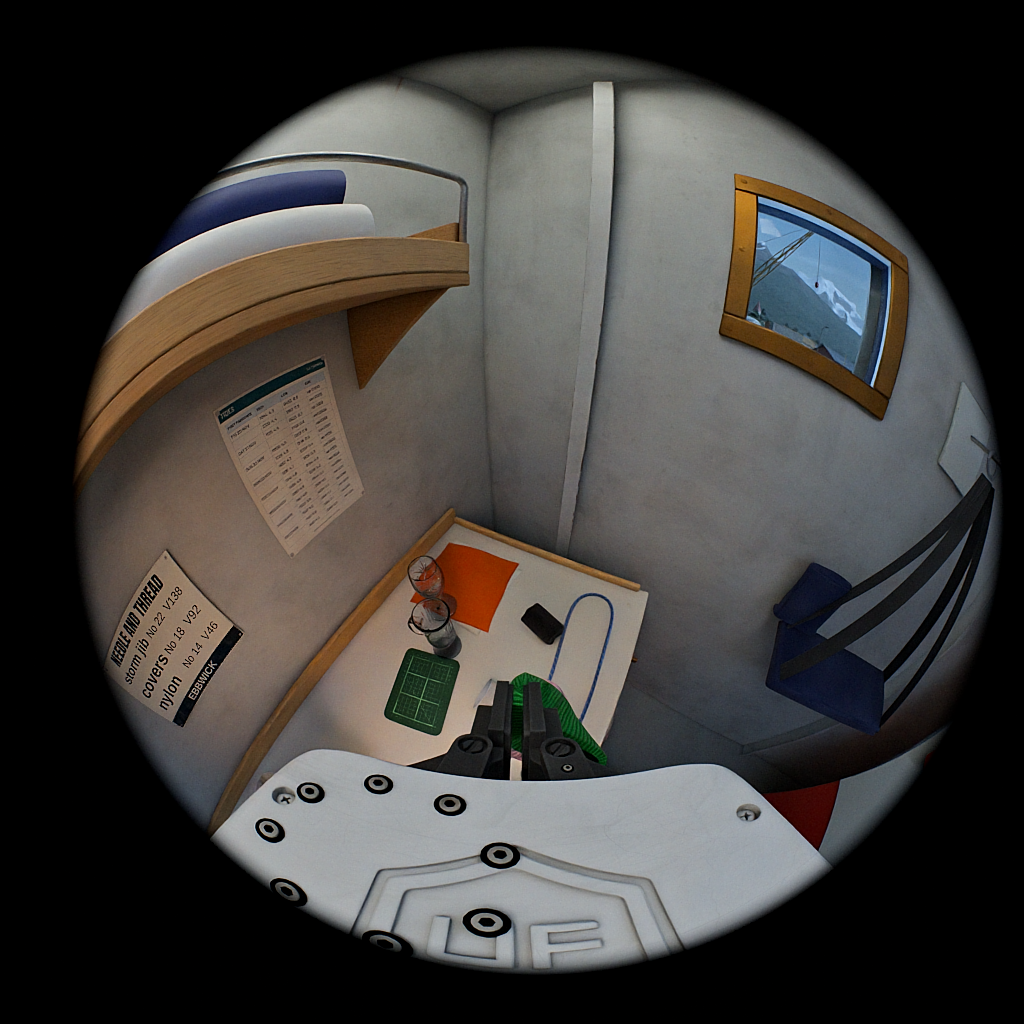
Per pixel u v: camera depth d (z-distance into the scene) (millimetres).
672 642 842
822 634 437
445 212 371
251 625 309
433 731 432
